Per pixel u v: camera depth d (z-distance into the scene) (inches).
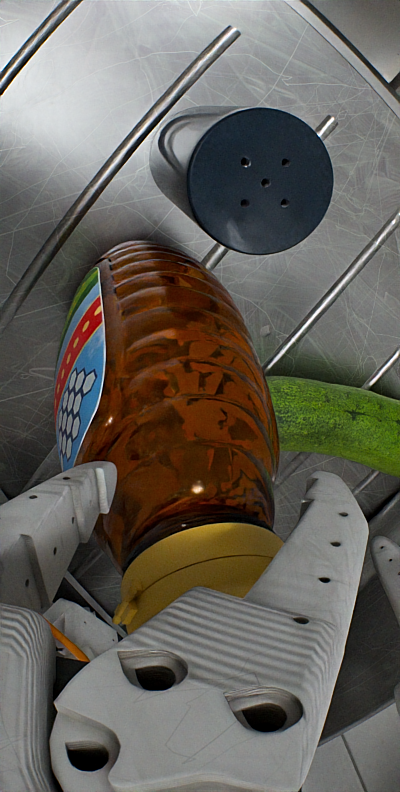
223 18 7.03
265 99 7.97
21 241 8.42
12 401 9.96
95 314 6.28
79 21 6.61
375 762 12.10
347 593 2.49
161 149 7.06
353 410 10.23
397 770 11.30
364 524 3.22
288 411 9.75
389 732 12.54
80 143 7.78
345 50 7.64
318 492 3.65
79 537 3.99
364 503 13.99
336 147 8.67
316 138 5.52
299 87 7.94
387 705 12.94
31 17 6.36
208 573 3.55
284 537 13.91
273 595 2.48
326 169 5.75
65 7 6.33
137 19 6.79
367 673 14.00
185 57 7.32
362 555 2.91
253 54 7.48
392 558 6.96
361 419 10.25
